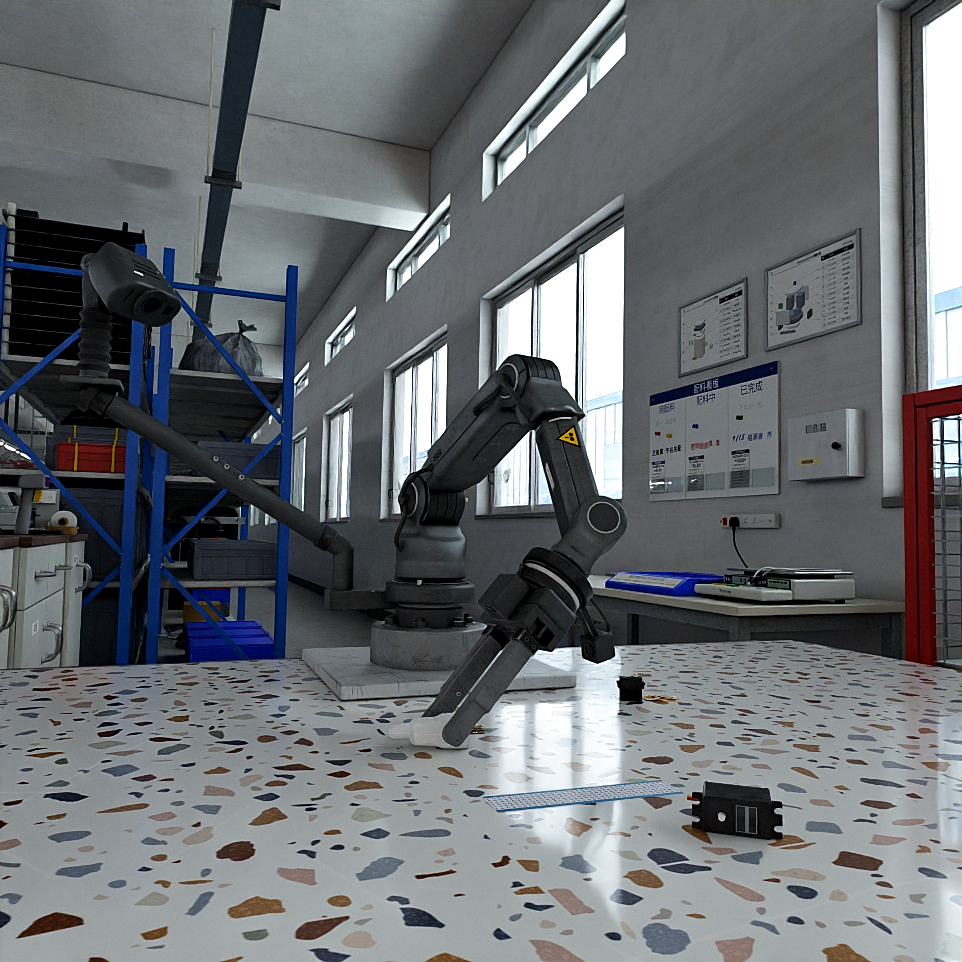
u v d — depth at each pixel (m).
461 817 0.491
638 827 0.480
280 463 3.730
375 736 0.683
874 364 2.538
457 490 0.987
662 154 3.713
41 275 3.451
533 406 0.807
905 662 1.160
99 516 3.517
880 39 2.581
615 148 4.122
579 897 0.386
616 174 4.101
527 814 0.499
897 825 0.492
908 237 2.554
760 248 3.059
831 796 0.545
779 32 3.008
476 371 5.899
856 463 2.544
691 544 3.389
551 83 5.014
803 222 2.853
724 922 0.363
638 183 3.899
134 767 0.581
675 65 3.643
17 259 3.432
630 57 4.018
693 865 0.426
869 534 2.530
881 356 2.514
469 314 6.090
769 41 3.058
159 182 6.623
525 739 0.682
